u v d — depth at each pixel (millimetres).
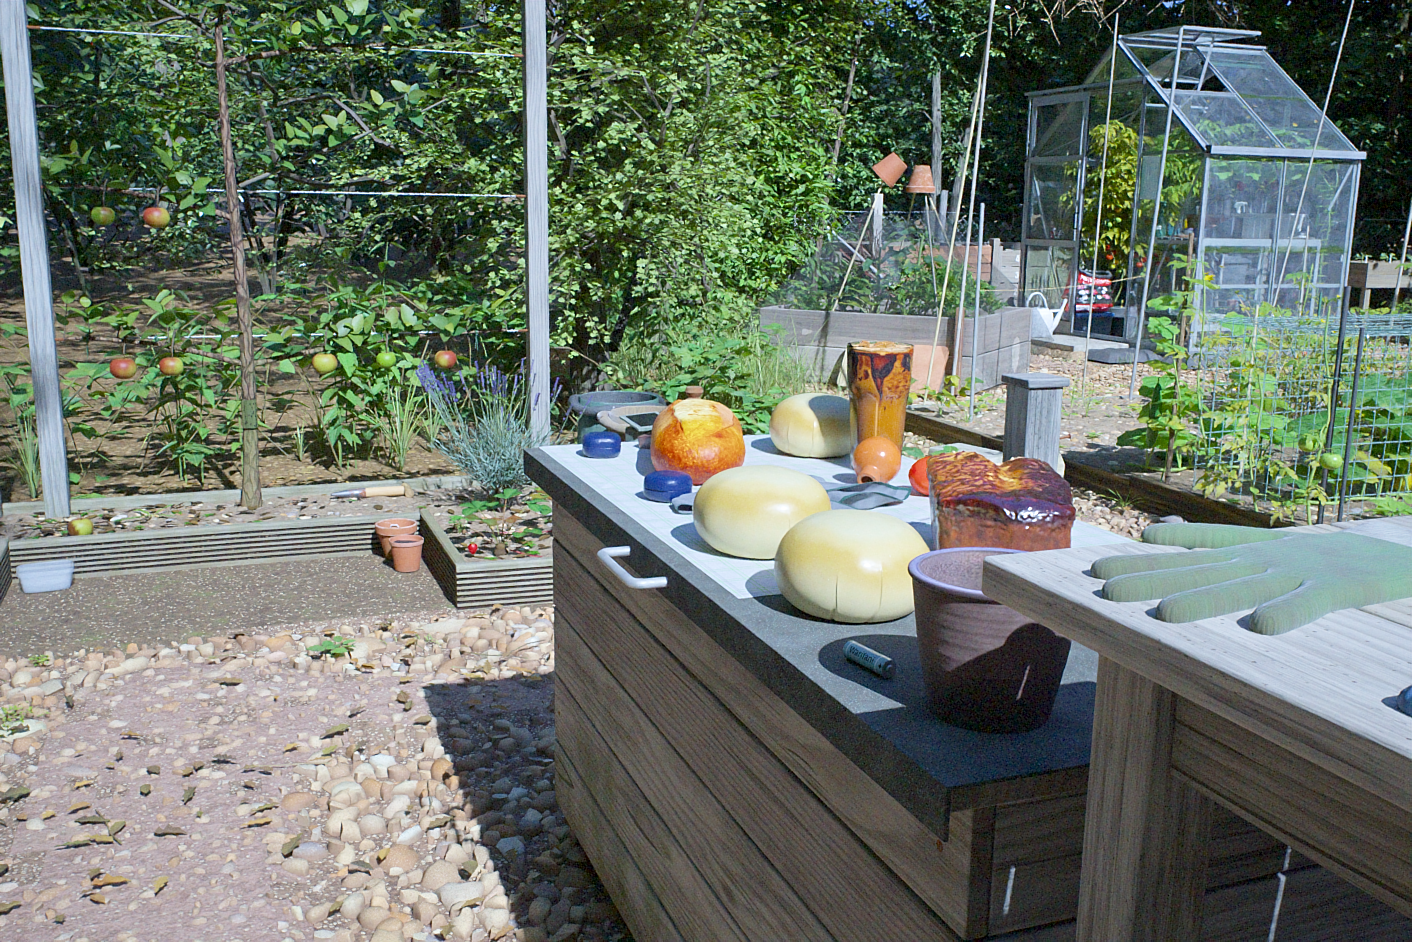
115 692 2442
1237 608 575
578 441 3864
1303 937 932
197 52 4432
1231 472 3759
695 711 1281
